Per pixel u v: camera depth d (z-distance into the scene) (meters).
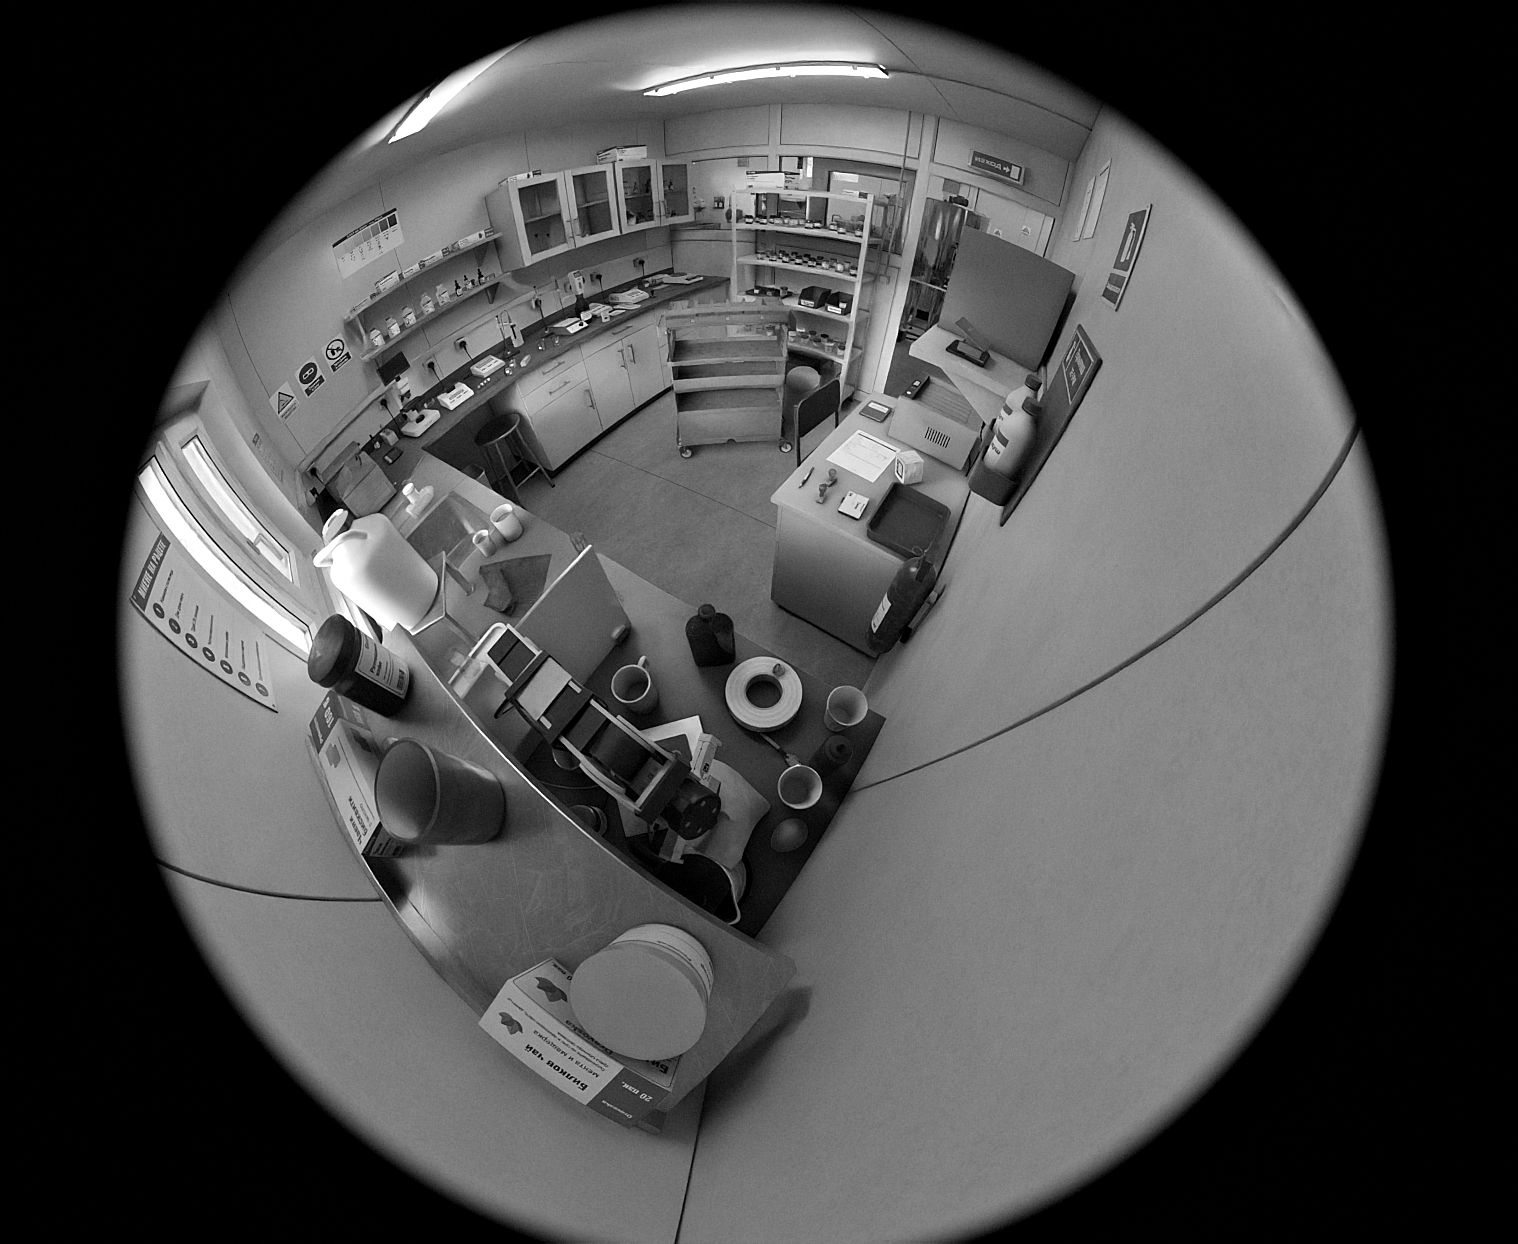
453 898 0.241
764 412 2.242
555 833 0.282
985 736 0.301
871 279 1.883
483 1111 0.069
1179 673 0.104
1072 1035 0.051
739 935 0.261
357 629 0.273
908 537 1.279
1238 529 0.075
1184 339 0.103
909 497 1.358
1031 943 0.108
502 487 2.270
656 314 2.212
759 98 0.721
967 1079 0.070
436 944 0.207
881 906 0.282
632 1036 0.150
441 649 0.892
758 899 0.672
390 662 0.301
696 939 0.246
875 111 0.707
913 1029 0.126
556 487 2.421
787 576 1.730
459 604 0.957
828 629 1.888
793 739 0.821
